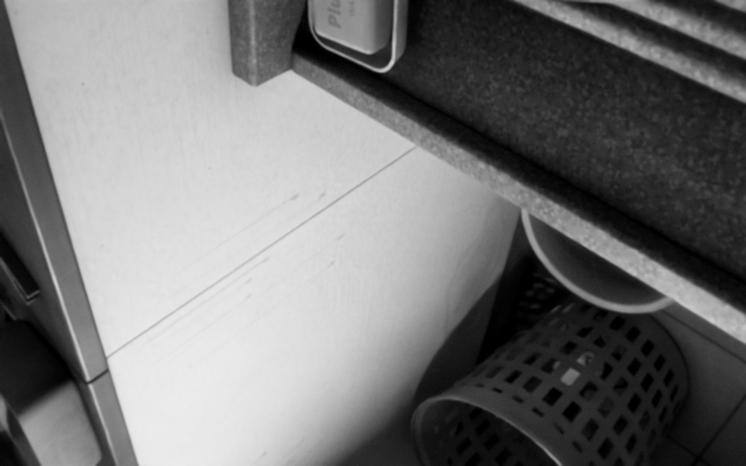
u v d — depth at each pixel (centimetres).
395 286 106.4
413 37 50.5
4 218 55.1
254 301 78.9
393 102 52.4
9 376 63.0
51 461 66.3
